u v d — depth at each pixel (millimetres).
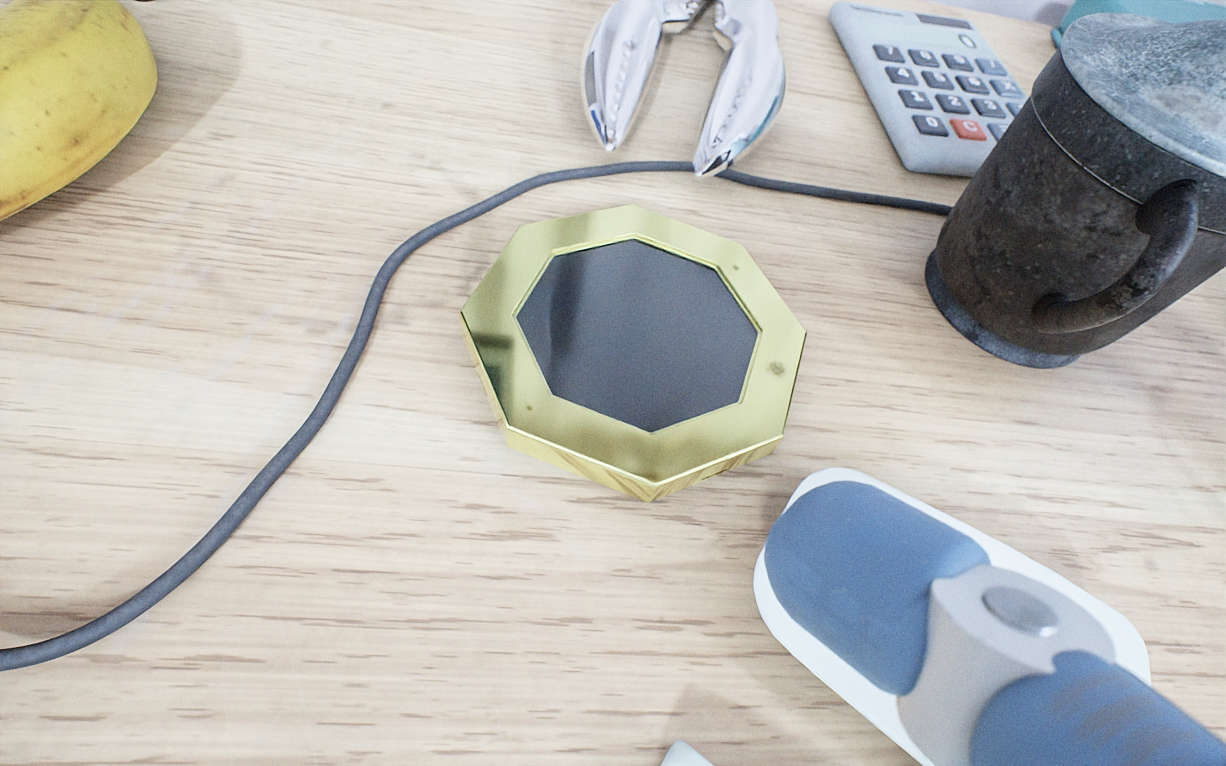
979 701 58
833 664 131
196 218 187
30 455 141
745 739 135
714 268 202
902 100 278
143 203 187
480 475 158
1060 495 187
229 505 143
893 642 65
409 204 206
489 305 176
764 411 172
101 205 184
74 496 138
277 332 171
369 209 202
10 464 140
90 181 188
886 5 363
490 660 135
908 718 65
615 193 228
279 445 153
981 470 187
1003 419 200
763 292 198
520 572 146
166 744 117
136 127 204
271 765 118
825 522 74
